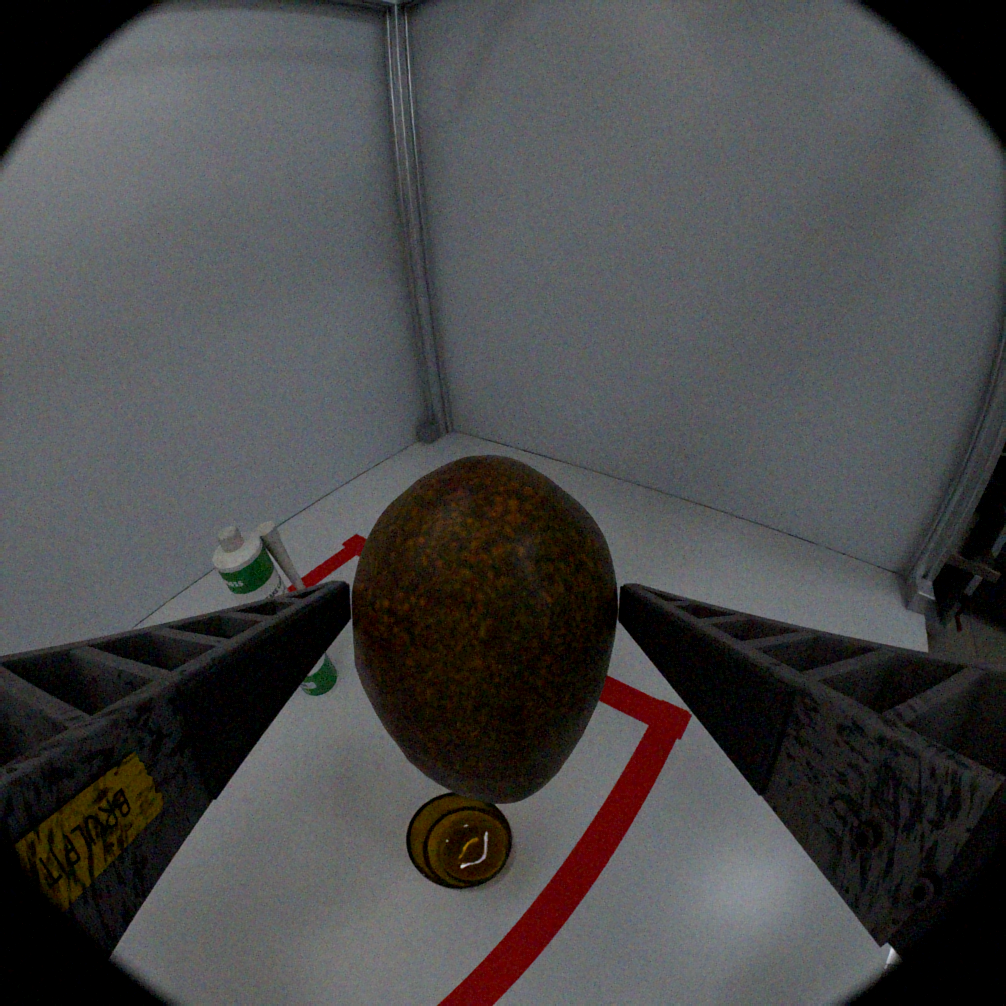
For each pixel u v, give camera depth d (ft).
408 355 2.695
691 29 0.863
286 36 1.037
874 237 0.990
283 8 0.895
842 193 0.979
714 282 1.544
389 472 2.678
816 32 0.567
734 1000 0.394
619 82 1.207
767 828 0.822
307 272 1.889
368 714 1.293
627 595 0.326
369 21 1.287
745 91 0.949
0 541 0.880
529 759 0.264
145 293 1.240
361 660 0.285
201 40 0.734
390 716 0.269
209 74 0.900
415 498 0.295
